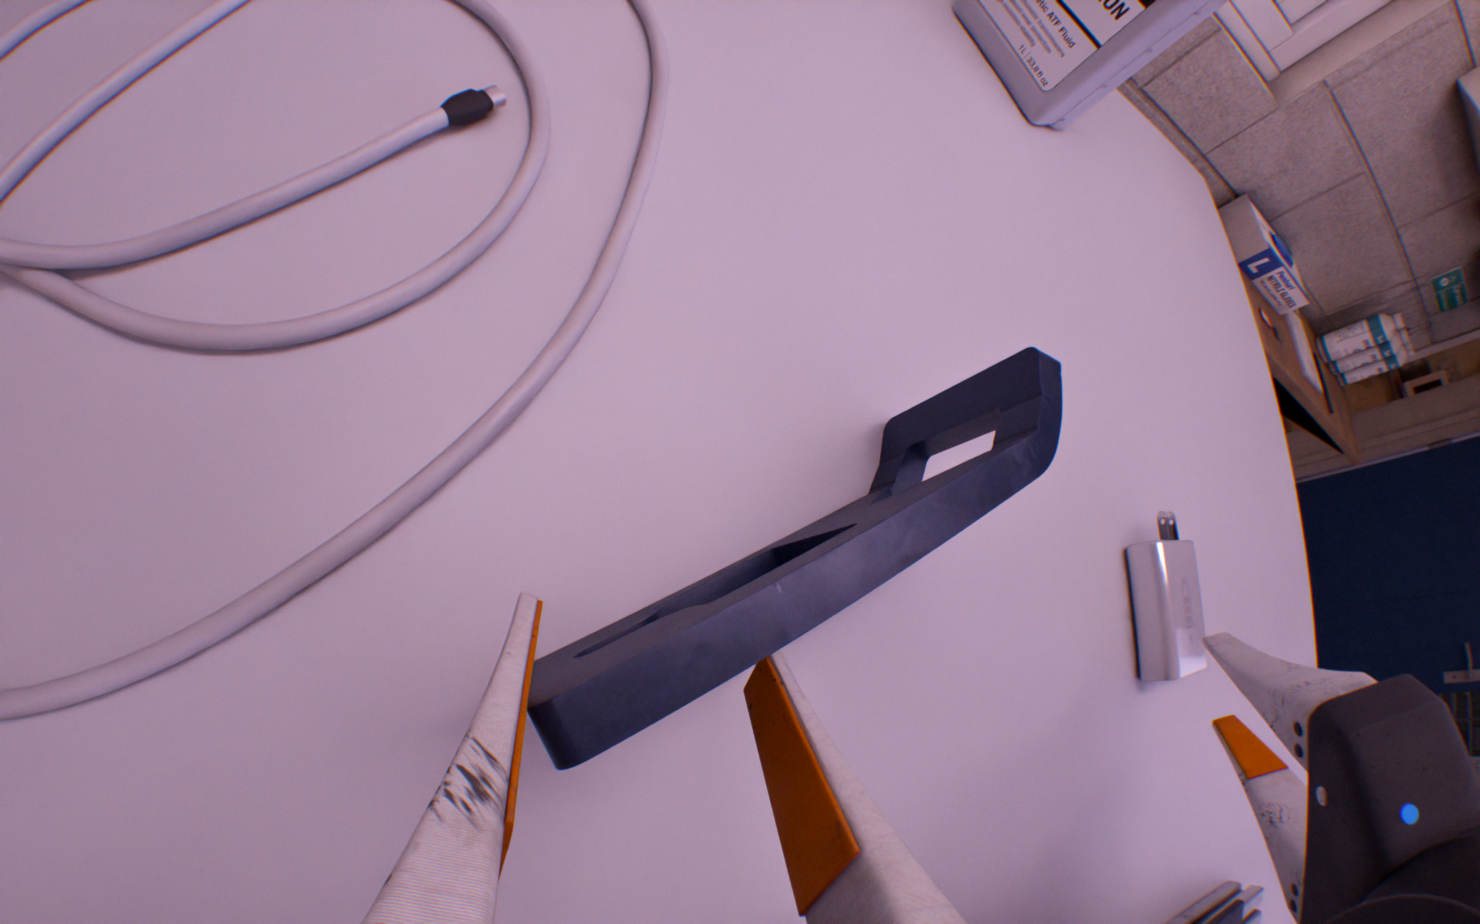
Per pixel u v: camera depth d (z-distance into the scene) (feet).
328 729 0.431
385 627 0.476
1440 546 4.467
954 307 0.928
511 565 0.541
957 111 1.131
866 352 0.810
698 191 0.747
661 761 0.559
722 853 0.561
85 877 0.285
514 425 0.573
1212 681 1.098
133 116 0.422
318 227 0.515
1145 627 0.940
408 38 0.603
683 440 0.653
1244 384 1.625
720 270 0.731
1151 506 1.097
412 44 0.604
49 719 0.306
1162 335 1.338
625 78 0.742
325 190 0.524
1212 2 0.868
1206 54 1.831
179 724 0.368
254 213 0.470
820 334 0.779
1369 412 5.520
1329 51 1.660
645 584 0.597
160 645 0.360
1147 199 1.591
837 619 0.688
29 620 0.314
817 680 0.658
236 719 0.394
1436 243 2.273
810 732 0.326
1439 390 4.649
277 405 0.468
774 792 0.329
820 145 0.884
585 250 0.652
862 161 0.922
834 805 0.274
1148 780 0.914
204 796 0.363
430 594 0.501
